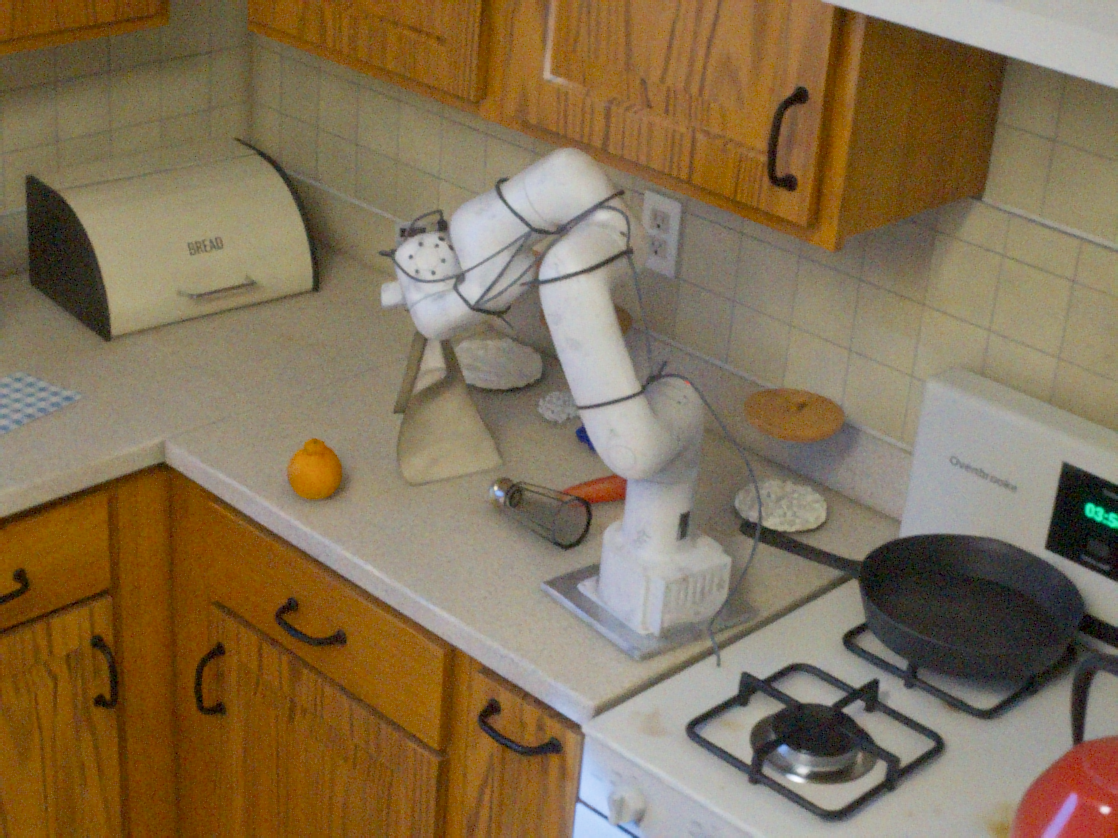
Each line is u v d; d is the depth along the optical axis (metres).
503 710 2.305
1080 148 2.253
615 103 2.322
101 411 2.716
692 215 2.714
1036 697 2.248
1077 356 2.333
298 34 2.710
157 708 2.883
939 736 2.137
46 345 2.896
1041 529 2.344
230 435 2.679
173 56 3.212
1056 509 2.319
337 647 2.518
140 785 2.915
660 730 2.142
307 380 2.850
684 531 2.287
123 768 2.879
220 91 3.309
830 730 2.118
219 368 2.866
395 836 2.556
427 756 2.442
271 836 2.775
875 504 2.606
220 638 2.721
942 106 2.228
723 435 2.770
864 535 2.549
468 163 3.012
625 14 2.271
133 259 2.936
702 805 2.038
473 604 2.333
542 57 2.386
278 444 2.665
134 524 2.721
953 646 2.163
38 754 2.721
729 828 2.030
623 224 2.168
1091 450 2.266
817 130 2.118
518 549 2.456
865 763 2.106
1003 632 2.282
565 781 2.258
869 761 2.110
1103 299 2.286
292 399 2.791
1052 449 2.302
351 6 2.624
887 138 2.170
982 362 2.435
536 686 2.225
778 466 2.708
